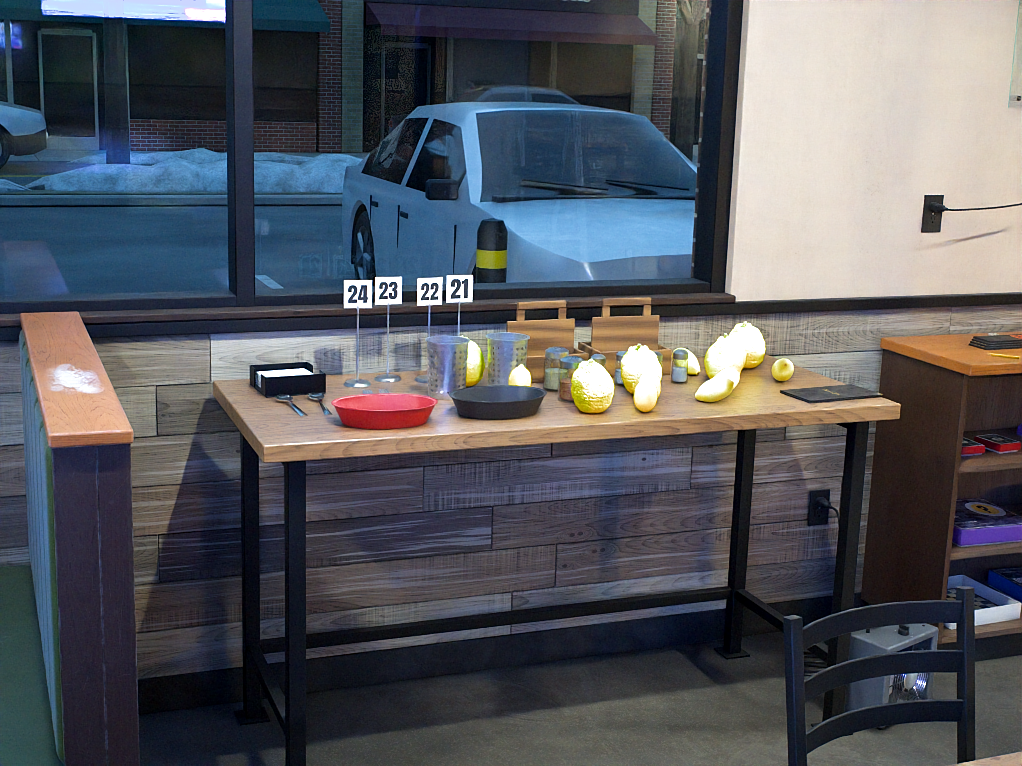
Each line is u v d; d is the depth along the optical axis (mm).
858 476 3550
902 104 4138
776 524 4279
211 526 3644
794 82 3993
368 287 3478
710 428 3316
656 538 4136
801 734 2247
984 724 3782
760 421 3362
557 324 3677
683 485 4133
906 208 4220
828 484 4321
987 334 4353
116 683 2400
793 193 4069
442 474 3848
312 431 3059
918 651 2389
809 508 4305
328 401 3339
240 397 3352
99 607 2361
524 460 3929
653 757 3541
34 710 2667
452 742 3587
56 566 2323
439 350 3365
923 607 2385
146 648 3652
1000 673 4115
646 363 3455
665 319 3993
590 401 3263
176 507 3600
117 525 2343
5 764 2459
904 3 4067
